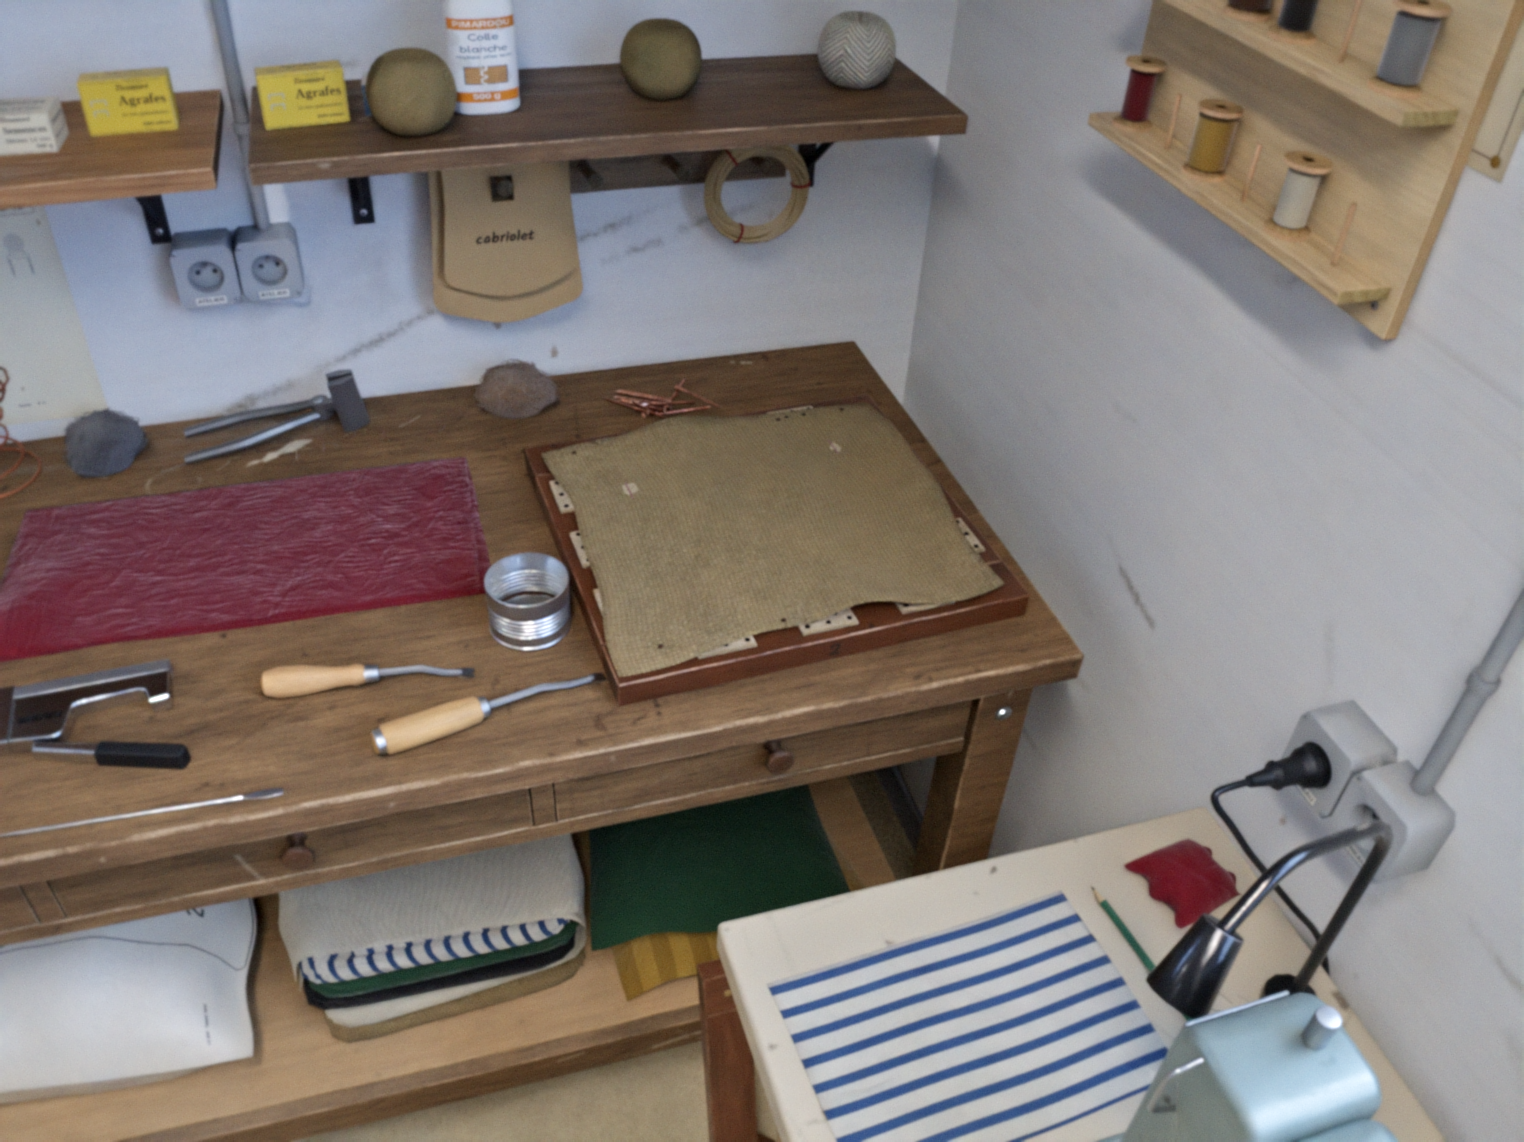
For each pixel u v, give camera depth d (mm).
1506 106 804
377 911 1574
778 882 1686
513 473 1475
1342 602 1040
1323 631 1069
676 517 1364
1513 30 782
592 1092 1765
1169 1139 788
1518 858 896
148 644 1221
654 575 1290
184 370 1515
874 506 1401
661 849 1709
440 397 1598
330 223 1457
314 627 1252
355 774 1107
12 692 1136
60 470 1438
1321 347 1016
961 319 1654
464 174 1404
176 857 1126
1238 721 1207
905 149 1624
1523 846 890
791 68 1451
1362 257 934
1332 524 1037
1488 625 893
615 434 1496
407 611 1278
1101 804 1496
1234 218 996
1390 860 963
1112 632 1410
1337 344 997
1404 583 968
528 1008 1646
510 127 1260
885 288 1753
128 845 1042
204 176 1153
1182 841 1174
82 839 1034
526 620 1215
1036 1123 977
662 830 1736
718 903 1663
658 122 1289
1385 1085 1013
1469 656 915
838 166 1611
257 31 1300
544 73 1397
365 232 1477
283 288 1440
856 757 1337
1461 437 891
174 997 1480
